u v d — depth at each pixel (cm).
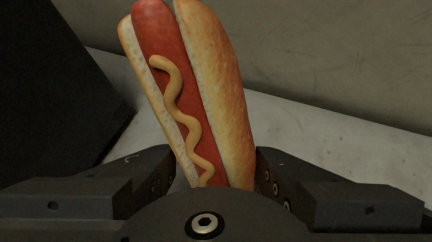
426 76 19.7
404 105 23.5
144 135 24.1
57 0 27.1
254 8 19.4
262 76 26.9
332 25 18.4
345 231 5.7
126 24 7.8
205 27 7.5
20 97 12.4
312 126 25.4
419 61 18.7
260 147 13.5
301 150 23.6
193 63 7.9
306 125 25.4
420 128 25.8
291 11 18.5
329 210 5.5
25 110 12.9
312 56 21.9
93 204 5.3
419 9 15.4
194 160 10.6
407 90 21.7
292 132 24.8
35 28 12.1
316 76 24.0
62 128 15.8
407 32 17.0
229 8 20.2
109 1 24.4
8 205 5.2
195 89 8.9
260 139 24.2
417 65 19.0
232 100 9.6
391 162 23.0
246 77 28.1
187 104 8.9
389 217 5.6
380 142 24.4
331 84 24.3
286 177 8.5
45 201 5.3
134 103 26.6
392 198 5.7
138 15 6.8
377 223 5.6
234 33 22.6
